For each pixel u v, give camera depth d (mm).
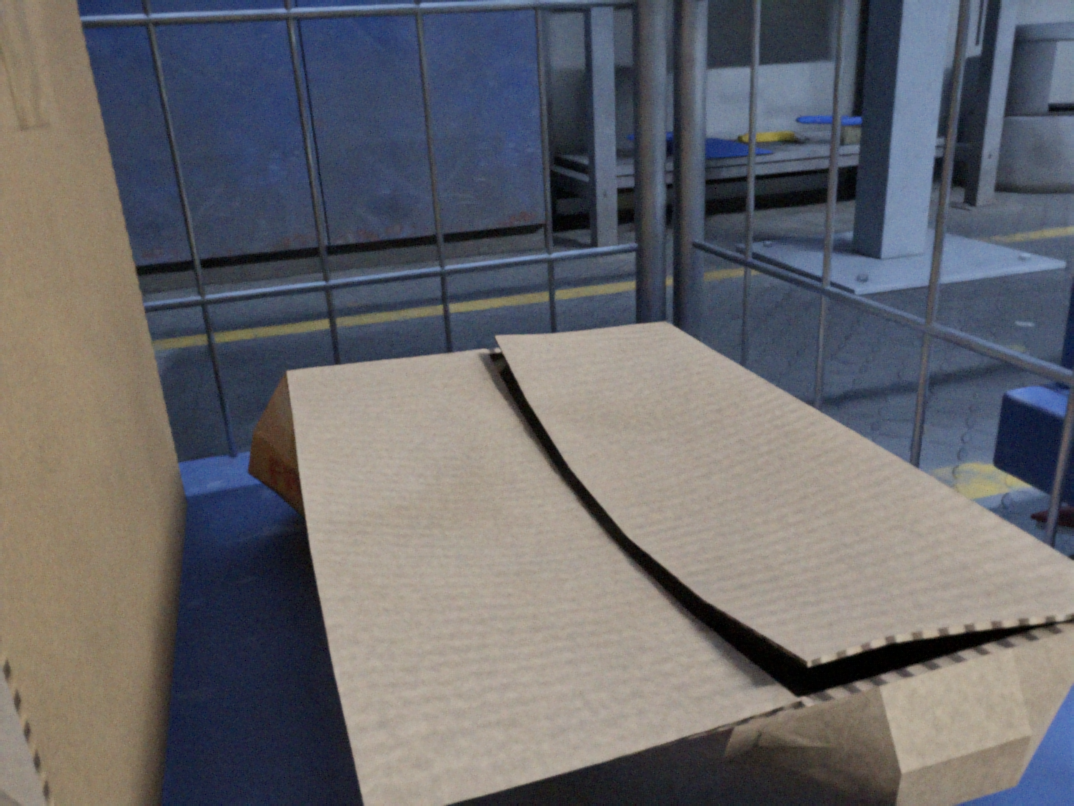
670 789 236
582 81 2415
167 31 1714
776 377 1210
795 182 2693
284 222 1891
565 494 342
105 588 266
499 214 2015
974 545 265
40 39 308
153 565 355
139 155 1772
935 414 1064
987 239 1940
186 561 439
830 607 235
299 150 1852
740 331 1413
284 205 1880
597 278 1797
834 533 283
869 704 211
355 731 199
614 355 431
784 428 354
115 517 298
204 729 326
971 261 1710
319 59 1804
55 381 248
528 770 187
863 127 1755
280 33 1769
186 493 511
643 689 215
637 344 442
